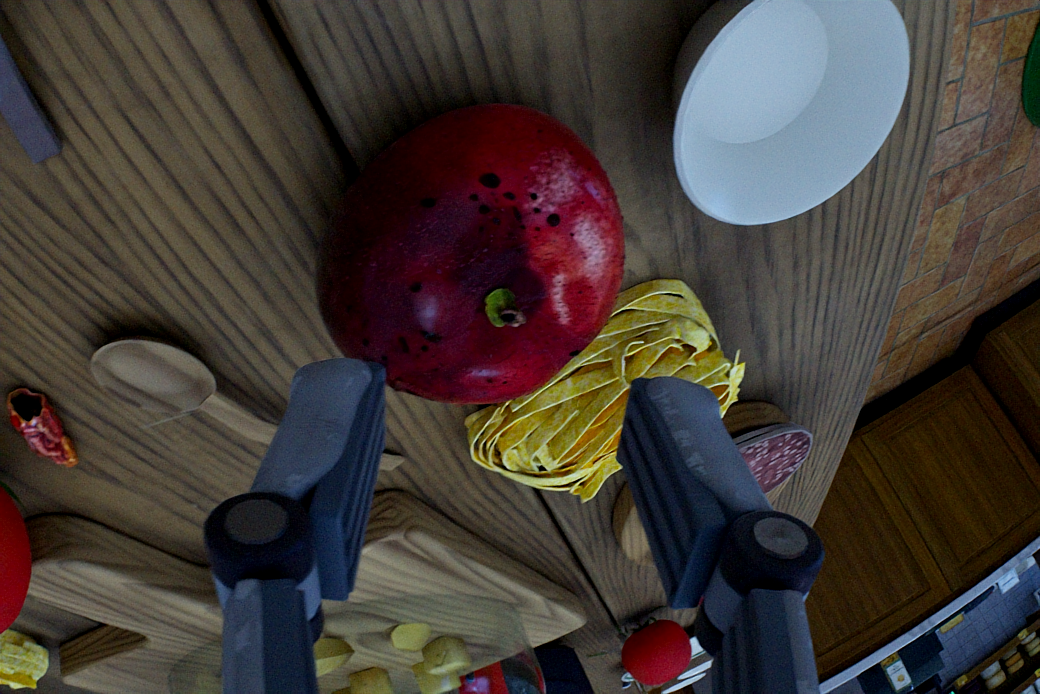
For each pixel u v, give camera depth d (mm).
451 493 287
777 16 150
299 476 76
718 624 74
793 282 252
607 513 359
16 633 271
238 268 166
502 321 152
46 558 199
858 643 1973
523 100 156
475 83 149
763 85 167
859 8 139
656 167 185
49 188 128
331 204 161
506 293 151
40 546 201
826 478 463
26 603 254
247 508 69
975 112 1374
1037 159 1631
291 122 141
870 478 2280
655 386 103
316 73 134
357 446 85
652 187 191
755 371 295
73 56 109
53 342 159
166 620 254
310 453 80
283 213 158
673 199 197
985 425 2229
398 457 249
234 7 116
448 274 136
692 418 95
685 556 80
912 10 163
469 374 155
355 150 153
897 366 2351
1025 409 2102
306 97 140
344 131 148
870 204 230
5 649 257
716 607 74
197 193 145
